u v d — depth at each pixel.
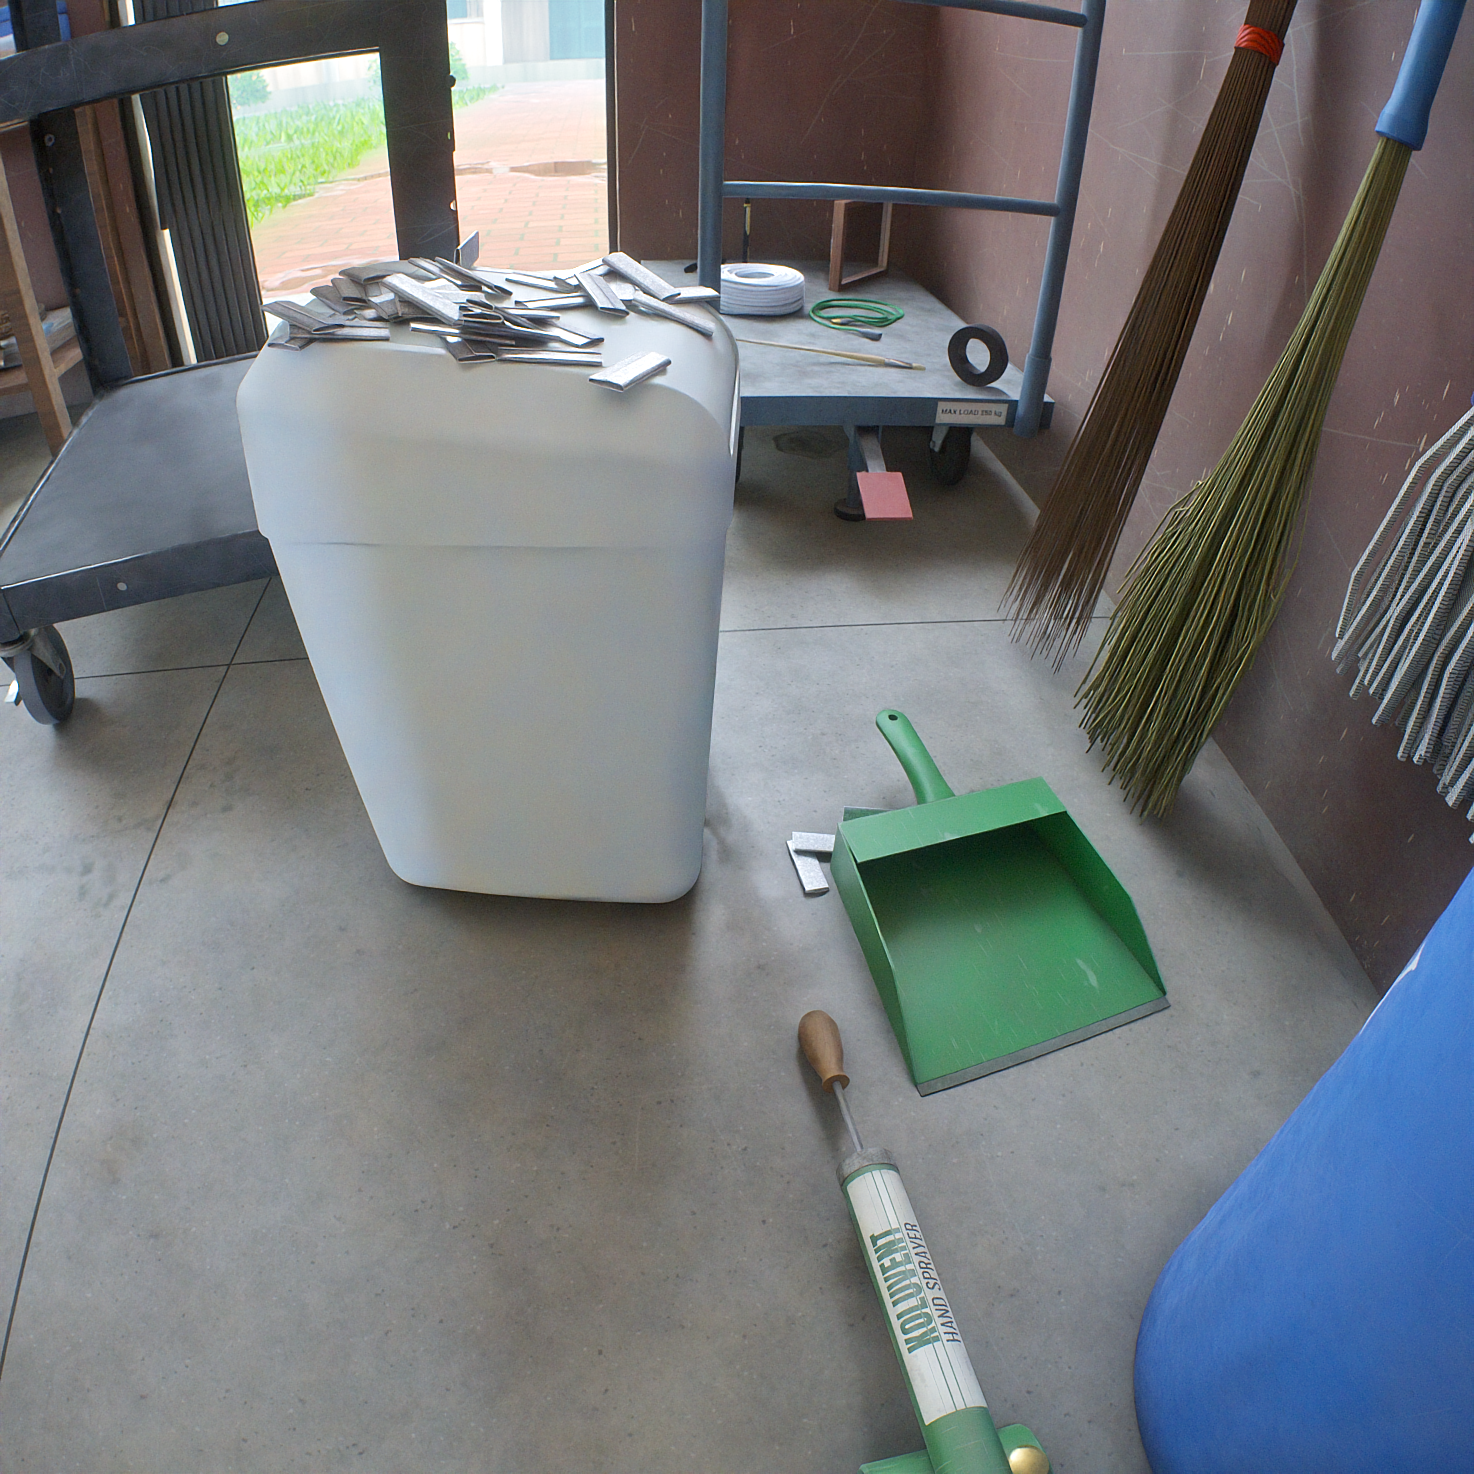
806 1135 0.614
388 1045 0.655
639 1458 0.447
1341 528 0.714
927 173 1.606
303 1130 0.596
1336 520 0.719
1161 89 0.851
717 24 0.804
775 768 0.895
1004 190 1.297
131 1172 0.554
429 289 0.501
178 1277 0.502
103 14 1.235
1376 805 0.694
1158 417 0.837
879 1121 0.622
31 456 1.518
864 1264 0.543
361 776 0.665
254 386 0.470
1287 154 0.685
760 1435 0.460
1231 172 0.689
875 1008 0.694
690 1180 0.587
